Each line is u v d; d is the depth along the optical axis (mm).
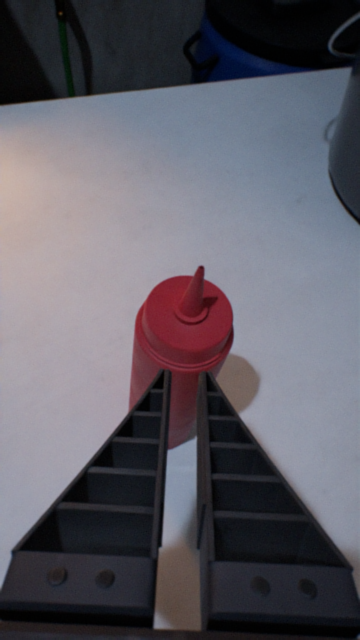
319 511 351
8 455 344
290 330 433
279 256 479
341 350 429
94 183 499
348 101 463
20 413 361
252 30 977
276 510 148
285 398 396
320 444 379
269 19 1018
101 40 1220
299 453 373
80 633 97
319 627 111
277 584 113
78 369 386
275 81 644
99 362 392
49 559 116
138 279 441
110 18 1182
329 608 109
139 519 131
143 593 110
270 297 450
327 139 591
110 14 1174
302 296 455
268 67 1011
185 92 605
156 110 578
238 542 137
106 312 418
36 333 398
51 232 457
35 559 115
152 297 226
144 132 553
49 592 109
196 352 215
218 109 595
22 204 471
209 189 517
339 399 402
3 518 322
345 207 530
